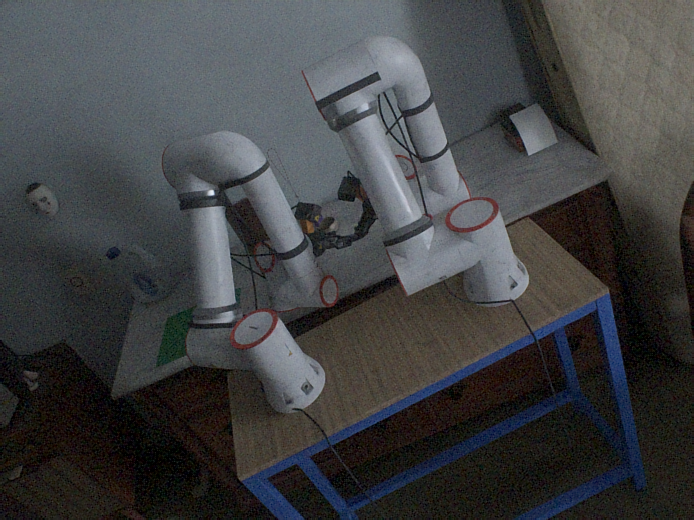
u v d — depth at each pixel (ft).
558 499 5.308
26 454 6.394
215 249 4.266
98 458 6.946
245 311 5.762
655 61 5.154
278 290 4.789
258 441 4.211
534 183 5.360
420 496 6.397
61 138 5.952
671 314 5.792
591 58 5.115
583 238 5.479
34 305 7.015
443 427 6.759
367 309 4.817
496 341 3.988
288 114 6.166
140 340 6.180
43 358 7.132
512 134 5.805
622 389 4.556
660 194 5.489
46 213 6.218
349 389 4.225
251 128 6.192
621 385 4.526
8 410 6.299
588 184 5.060
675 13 5.041
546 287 4.168
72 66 5.584
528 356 6.368
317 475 5.757
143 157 6.194
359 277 5.398
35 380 6.806
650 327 6.195
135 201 6.460
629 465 5.244
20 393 6.725
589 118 5.322
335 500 6.030
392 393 4.027
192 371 5.717
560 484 5.849
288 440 4.099
